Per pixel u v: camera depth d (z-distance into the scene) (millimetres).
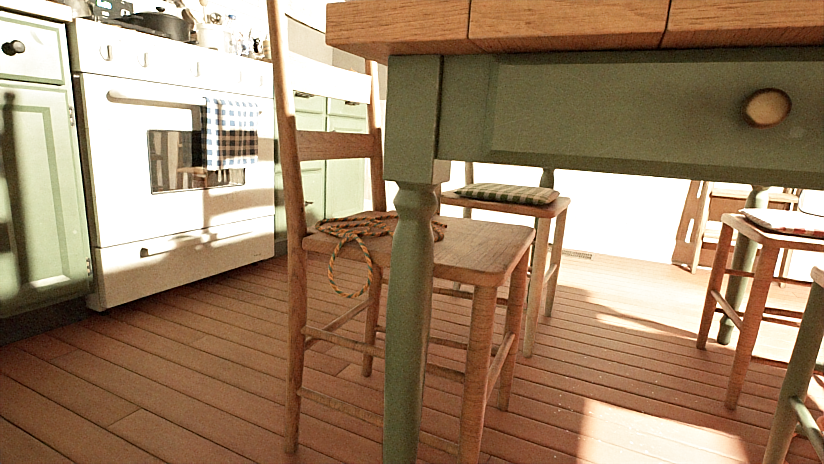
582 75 410
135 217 1394
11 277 1135
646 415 1059
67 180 1220
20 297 1160
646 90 390
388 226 838
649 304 1819
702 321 1414
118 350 1218
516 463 877
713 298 1382
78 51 1186
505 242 791
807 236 1020
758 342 1508
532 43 403
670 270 2355
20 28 1075
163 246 1465
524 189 1416
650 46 387
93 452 840
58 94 1169
